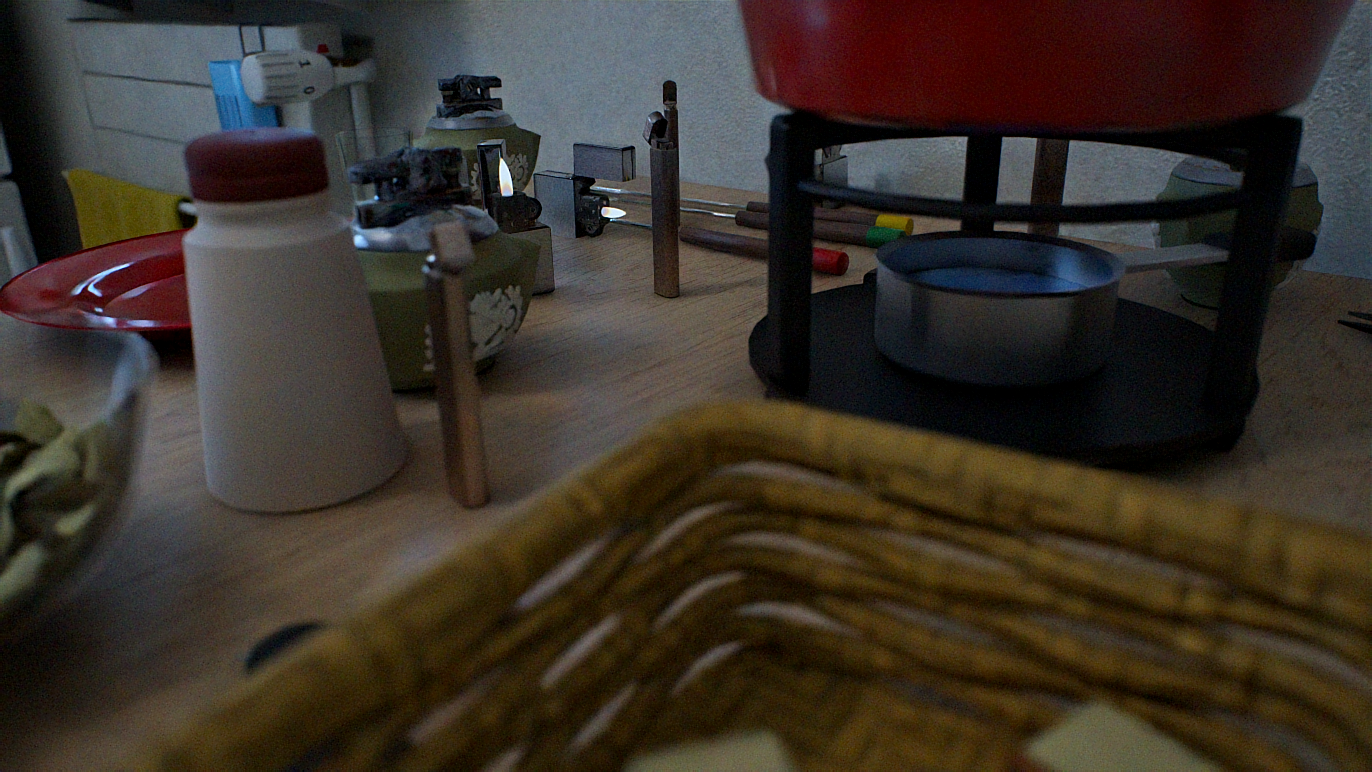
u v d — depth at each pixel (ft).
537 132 3.014
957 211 0.943
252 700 0.432
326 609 0.845
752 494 0.718
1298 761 0.554
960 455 0.643
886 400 1.128
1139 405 1.101
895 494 0.668
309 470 0.990
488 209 1.605
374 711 0.481
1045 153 1.624
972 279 1.286
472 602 0.523
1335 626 0.550
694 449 0.692
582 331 1.502
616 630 0.638
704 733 0.665
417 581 0.515
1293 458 1.069
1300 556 0.541
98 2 4.440
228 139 0.922
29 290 1.550
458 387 0.952
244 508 1.000
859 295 1.499
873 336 1.328
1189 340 1.291
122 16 4.647
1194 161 1.523
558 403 1.247
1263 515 0.558
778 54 1.016
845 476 0.693
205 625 0.827
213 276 0.934
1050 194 1.649
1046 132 0.904
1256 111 0.907
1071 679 0.627
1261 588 0.559
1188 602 0.580
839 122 1.074
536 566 0.564
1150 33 0.833
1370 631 0.527
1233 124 0.937
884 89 0.925
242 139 0.921
